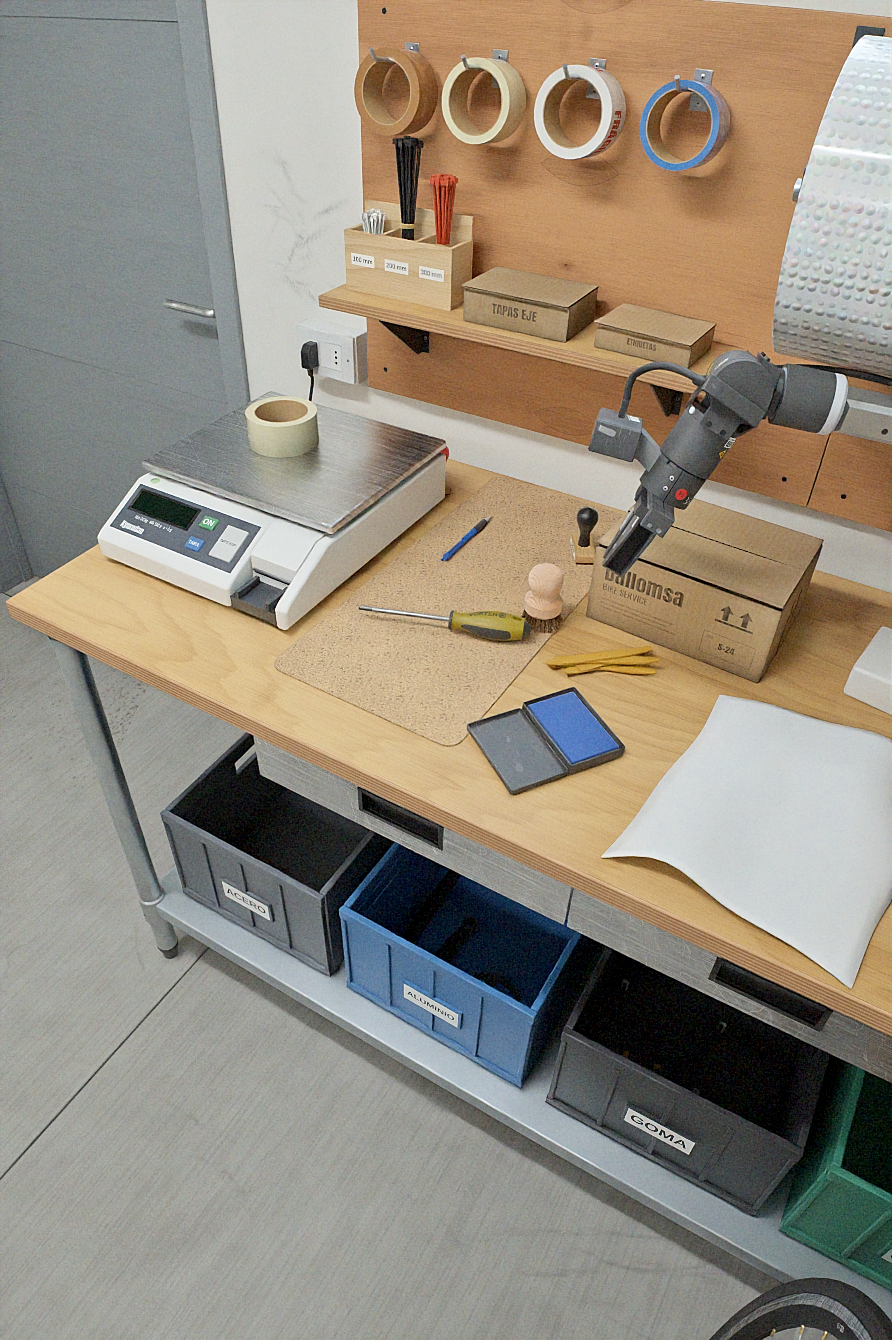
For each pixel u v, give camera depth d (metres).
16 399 2.295
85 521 2.443
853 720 1.041
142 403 2.044
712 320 1.162
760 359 0.827
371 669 1.090
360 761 0.976
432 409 1.500
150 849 1.985
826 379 0.813
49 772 2.154
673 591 1.082
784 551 1.098
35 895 1.883
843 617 1.196
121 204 1.737
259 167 1.403
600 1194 1.457
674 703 1.058
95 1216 1.411
